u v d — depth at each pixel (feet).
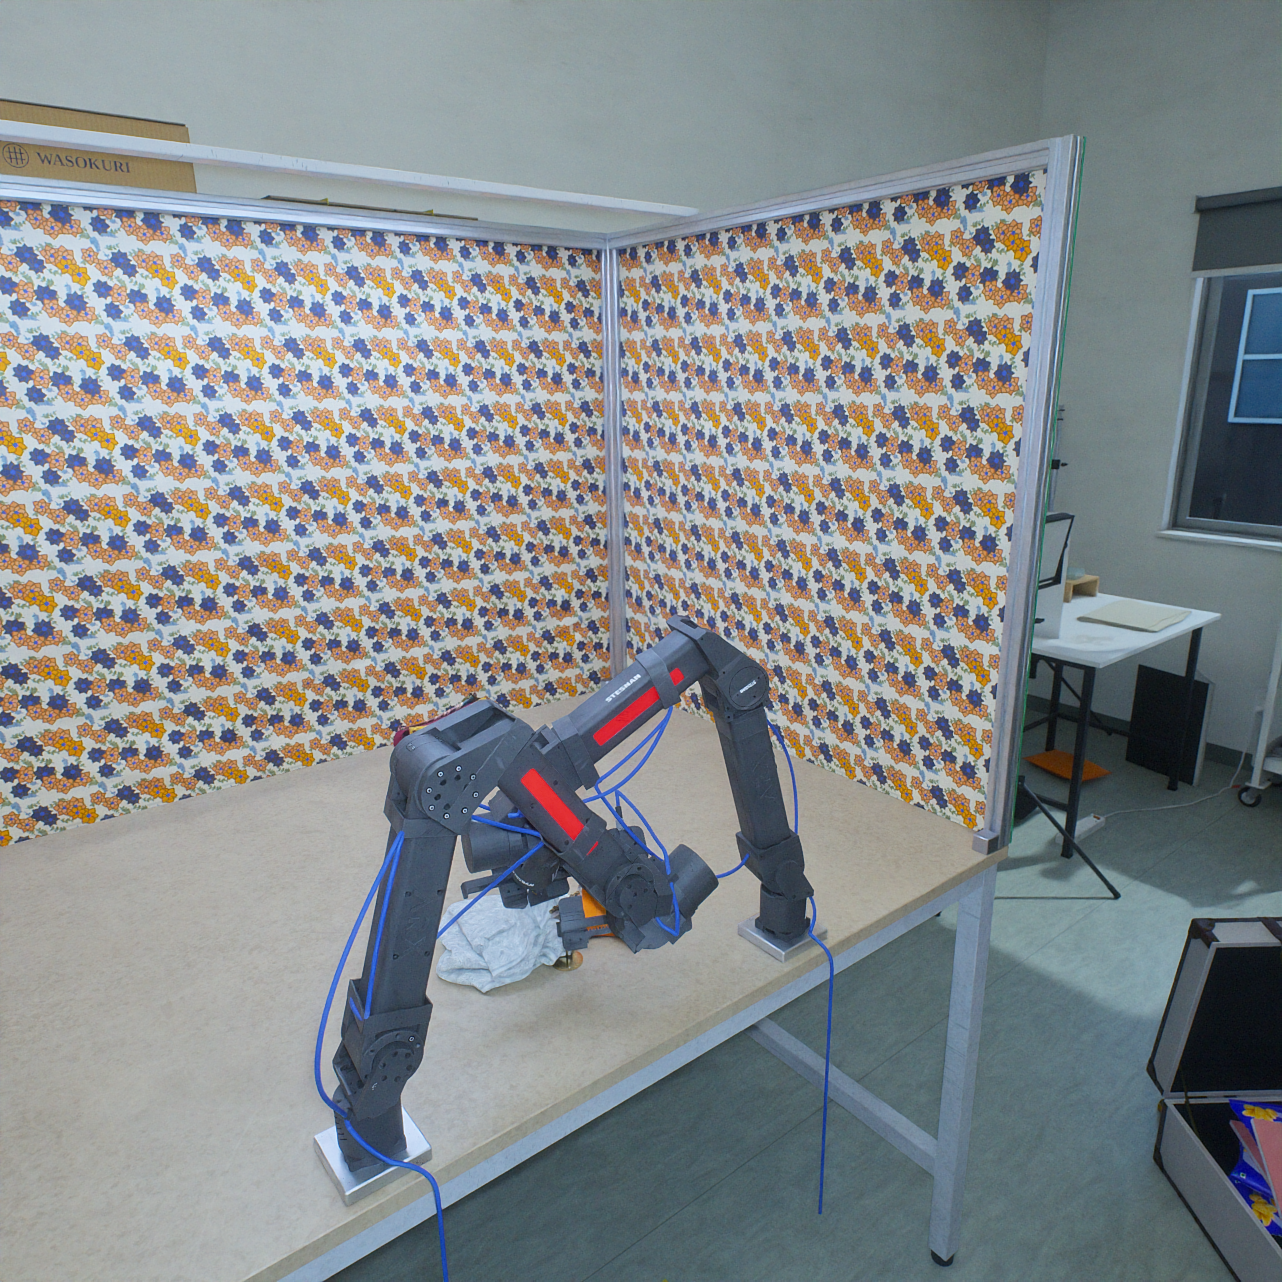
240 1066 3.297
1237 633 11.926
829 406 5.169
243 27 6.593
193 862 4.701
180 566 5.144
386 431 5.712
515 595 6.540
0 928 4.155
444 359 5.848
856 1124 6.522
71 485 4.744
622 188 8.809
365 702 6.001
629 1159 6.258
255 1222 2.684
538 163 8.219
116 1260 2.574
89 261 4.594
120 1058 3.344
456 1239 5.696
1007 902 9.215
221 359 5.055
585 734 3.295
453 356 5.881
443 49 7.497
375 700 6.042
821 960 3.921
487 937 3.792
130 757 5.190
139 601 5.053
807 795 5.346
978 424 4.472
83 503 4.794
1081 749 9.668
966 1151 5.292
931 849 4.722
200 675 5.331
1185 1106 6.039
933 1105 6.681
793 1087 6.868
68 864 4.700
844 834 4.889
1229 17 10.802
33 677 4.817
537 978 3.755
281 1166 2.874
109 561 4.923
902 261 4.639
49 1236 2.650
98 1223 2.689
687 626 3.430
